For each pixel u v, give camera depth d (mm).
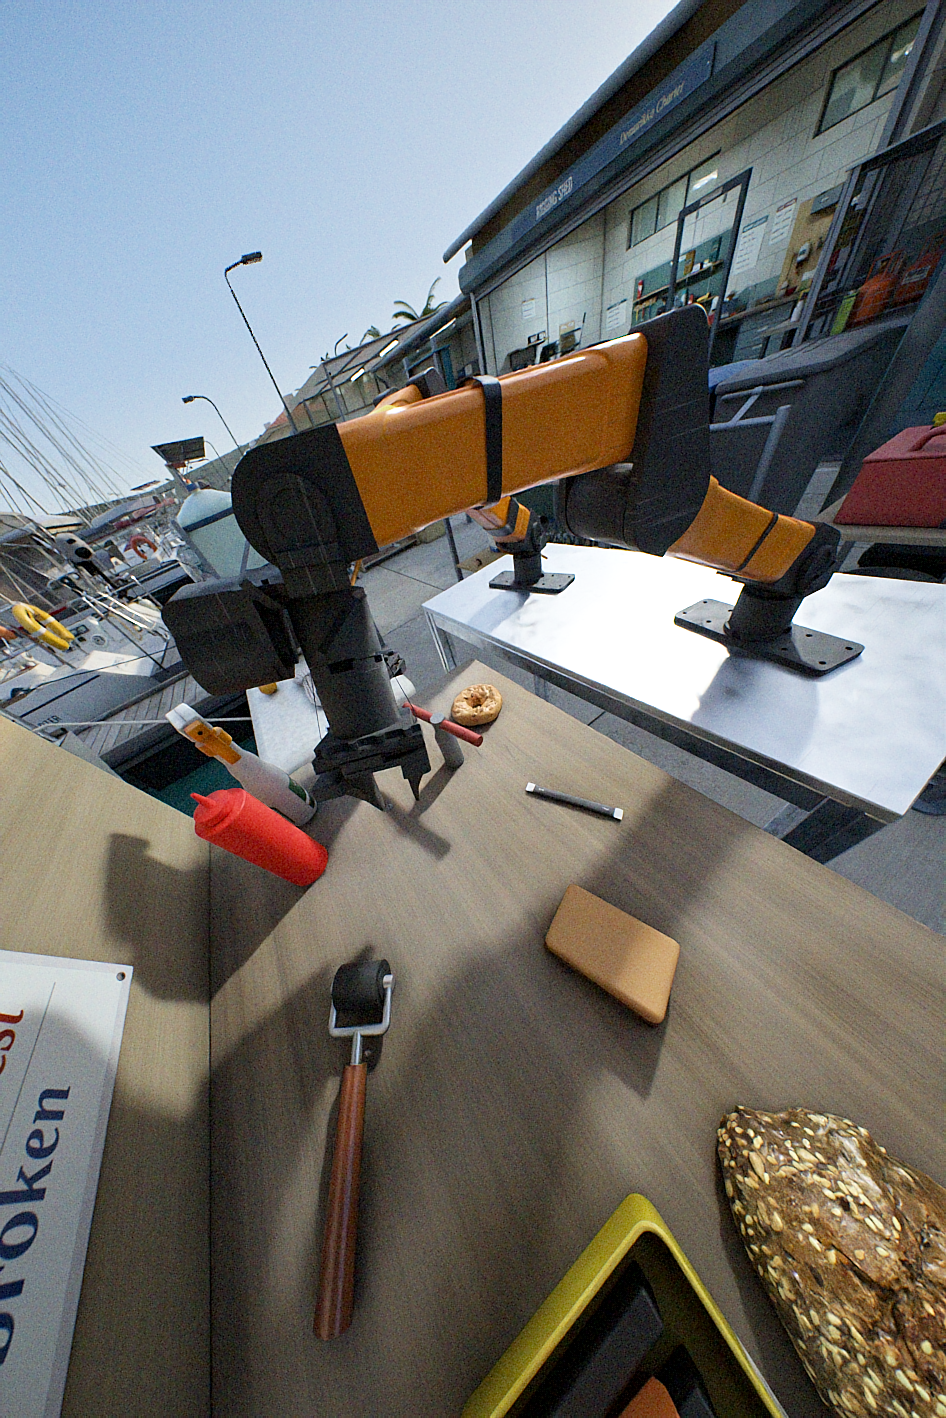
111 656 3833
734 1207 178
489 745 477
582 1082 234
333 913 371
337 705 225
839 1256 153
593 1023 252
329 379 8187
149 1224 214
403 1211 218
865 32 3332
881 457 925
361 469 160
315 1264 213
